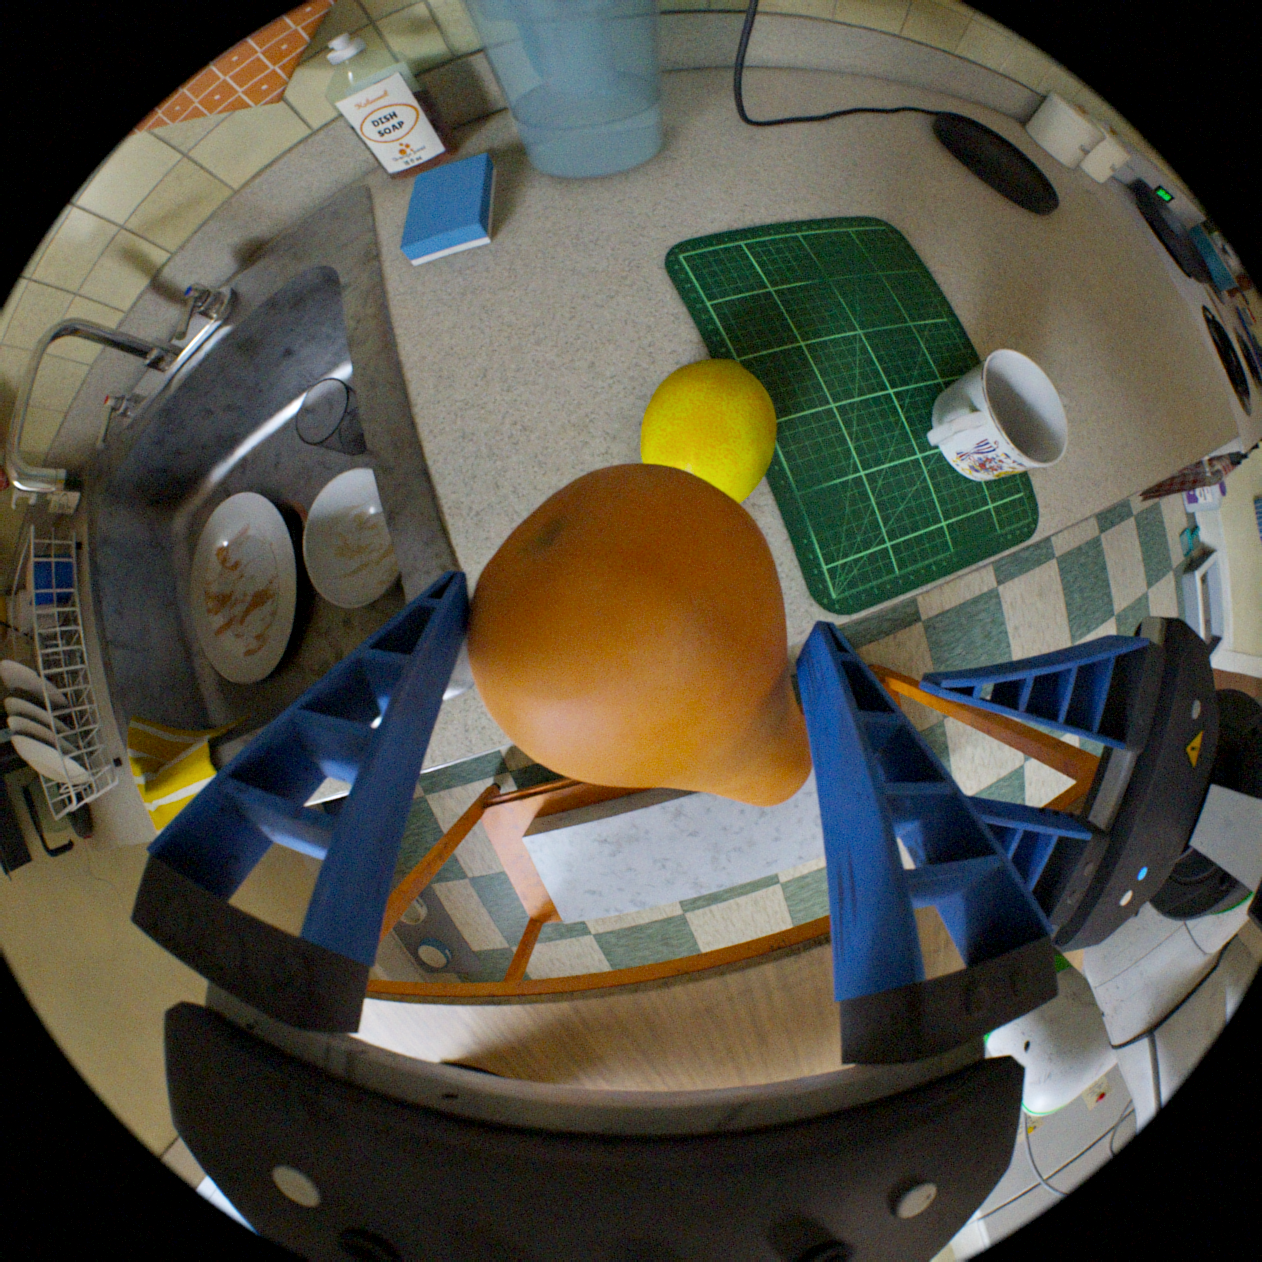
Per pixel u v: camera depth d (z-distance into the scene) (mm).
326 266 294
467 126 269
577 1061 400
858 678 88
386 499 307
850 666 89
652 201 274
